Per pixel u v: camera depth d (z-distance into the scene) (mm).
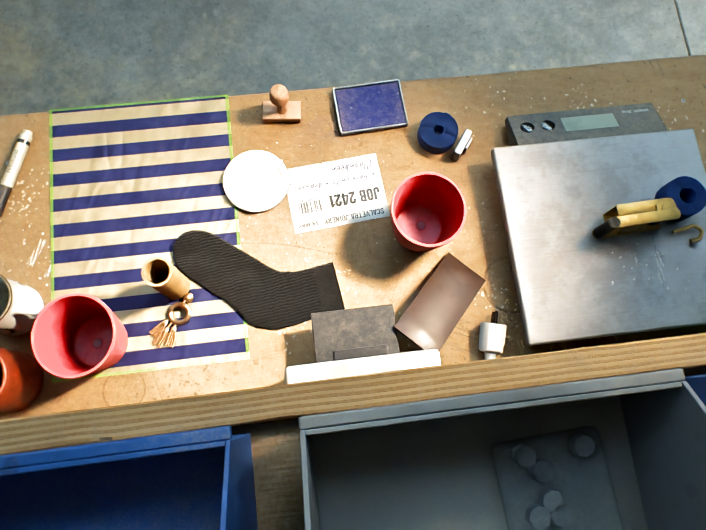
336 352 753
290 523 320
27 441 312
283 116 941
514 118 948
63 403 843
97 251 893
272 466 326
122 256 893
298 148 947
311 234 916
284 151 945
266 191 920
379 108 958
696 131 988
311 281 894
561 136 925
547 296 861
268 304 884
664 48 2060
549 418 337
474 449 331
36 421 314
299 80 1966
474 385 330
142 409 318
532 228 883
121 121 941
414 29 2029
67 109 941
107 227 902
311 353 875
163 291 817
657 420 305
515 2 2073
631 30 2070
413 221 920
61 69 1933
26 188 911
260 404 322
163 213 911
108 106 946
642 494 328
